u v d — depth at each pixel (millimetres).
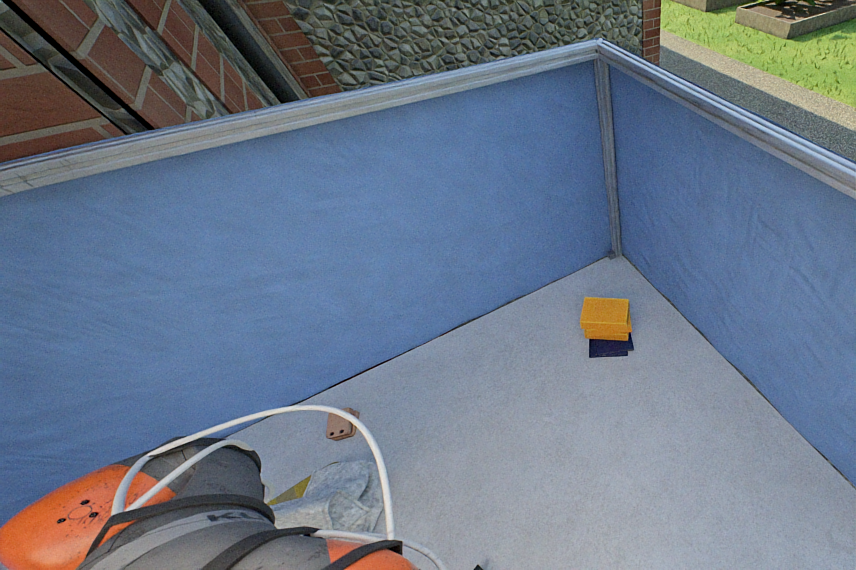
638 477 924
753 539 840
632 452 963
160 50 826
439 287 1079
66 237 597
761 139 599
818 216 611
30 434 744
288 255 794
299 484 868
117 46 661
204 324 790
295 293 855
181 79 841
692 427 1005
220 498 380
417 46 2647
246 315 826
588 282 1352
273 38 2243
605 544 835
